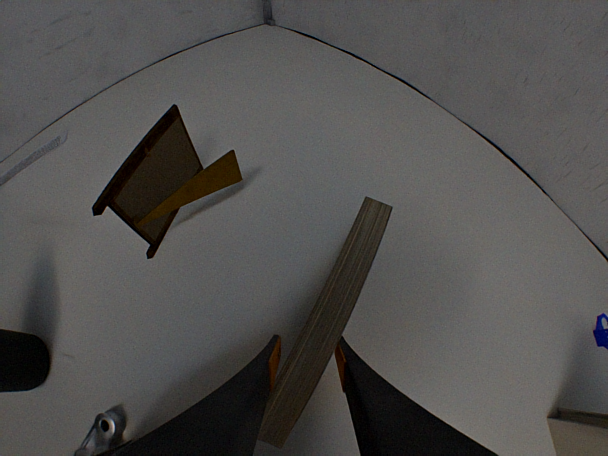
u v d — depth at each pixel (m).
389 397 0.069
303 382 0.122
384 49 0.442
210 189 0.261
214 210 0.300
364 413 0.065
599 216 0.252
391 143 0.361
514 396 0.185
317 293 0.253
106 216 0.296
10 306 0.219
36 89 0.356
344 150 0.350
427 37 0.356
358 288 0.149
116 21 0.388
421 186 0.321
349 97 0.419
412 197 0.312
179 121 0.248
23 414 0.157
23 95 0.342
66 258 0.262
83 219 0.293
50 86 0.378
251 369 0.097
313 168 0.332
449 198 0.313
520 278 0.254
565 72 0.210
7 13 0.225
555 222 0.296
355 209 0.302
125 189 0.200
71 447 0.151
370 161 0.341
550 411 0.169
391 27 0.393
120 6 0.368
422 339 0.226
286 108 0.399
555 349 0.204
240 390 0.077
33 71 0.328
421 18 0.338
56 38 0.320
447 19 0.302
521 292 0.244
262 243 0.279
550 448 0.148
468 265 0.265
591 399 0.165
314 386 0.121
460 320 0.234
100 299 0.239
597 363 0.185
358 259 0.158
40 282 0.242
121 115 0.415
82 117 0.428
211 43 0.573
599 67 0.171
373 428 0.055
